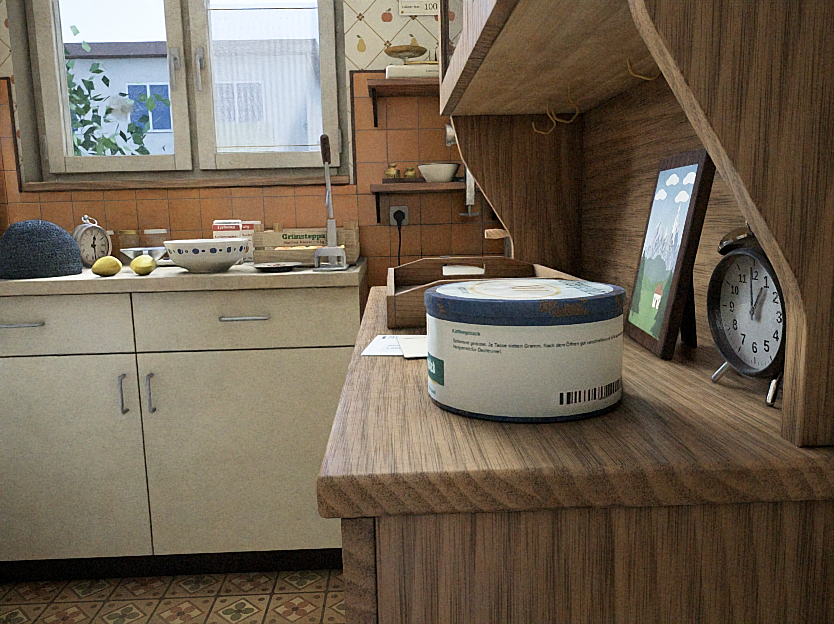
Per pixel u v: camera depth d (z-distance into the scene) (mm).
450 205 2300
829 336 387
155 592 1843
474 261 1266
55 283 1701
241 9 2295
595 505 377
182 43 2288
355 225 2244
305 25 2312
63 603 1801
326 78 2319
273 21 2307
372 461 392
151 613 1745
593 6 612
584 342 451
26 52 2279
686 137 839
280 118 2356
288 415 1797
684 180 647
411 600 390
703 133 380
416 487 371
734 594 396
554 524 386
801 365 392
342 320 1765
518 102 1140
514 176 1295
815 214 376
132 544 1835
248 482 1821
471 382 464
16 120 2218
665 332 628
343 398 529
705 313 801
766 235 384
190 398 1782
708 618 398
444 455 398
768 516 390
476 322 455
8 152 2226
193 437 1797
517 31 691
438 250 2321
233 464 1812
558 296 460
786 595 397
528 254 1318
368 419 472
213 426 1795
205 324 1754
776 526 391
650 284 699
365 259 2207
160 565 1921
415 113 2252
